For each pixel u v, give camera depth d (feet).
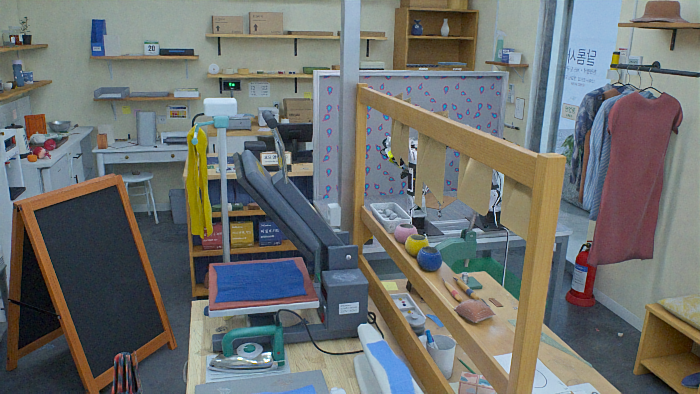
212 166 11.641
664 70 8.986
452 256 6.913
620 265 11.687
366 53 17.999
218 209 11.385
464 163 4.140
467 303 4.382
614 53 11.236
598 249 9.987
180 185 17.811
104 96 15.724
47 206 8.398
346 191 6.931
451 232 9.362
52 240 8.387
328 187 11.486
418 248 5.483
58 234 8.494
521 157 3.061
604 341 10.765
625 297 11.575
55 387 8.979
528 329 3.065
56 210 8.525
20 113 15.131
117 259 9.418
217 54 16.924
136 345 9.490
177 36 16.497
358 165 6.624
